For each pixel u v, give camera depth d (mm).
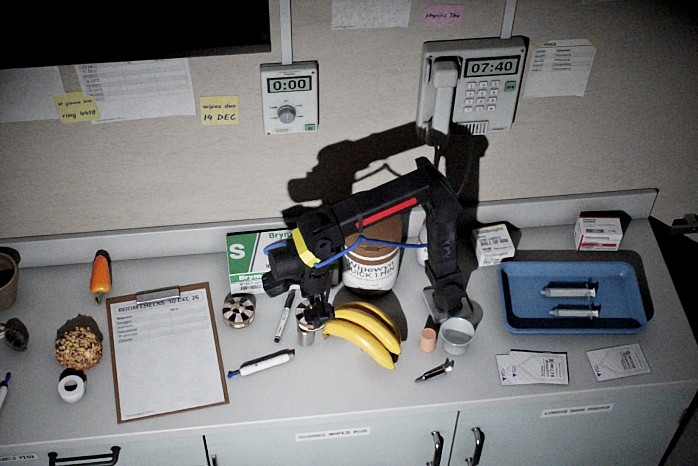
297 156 2214
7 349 2221
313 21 1941
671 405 2303
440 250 2100
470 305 2318
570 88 2154
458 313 2288
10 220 2261
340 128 2165
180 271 2363
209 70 2003
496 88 2074
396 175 2297
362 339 2154
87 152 2131
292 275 1978
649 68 2138
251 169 2228
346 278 2315
